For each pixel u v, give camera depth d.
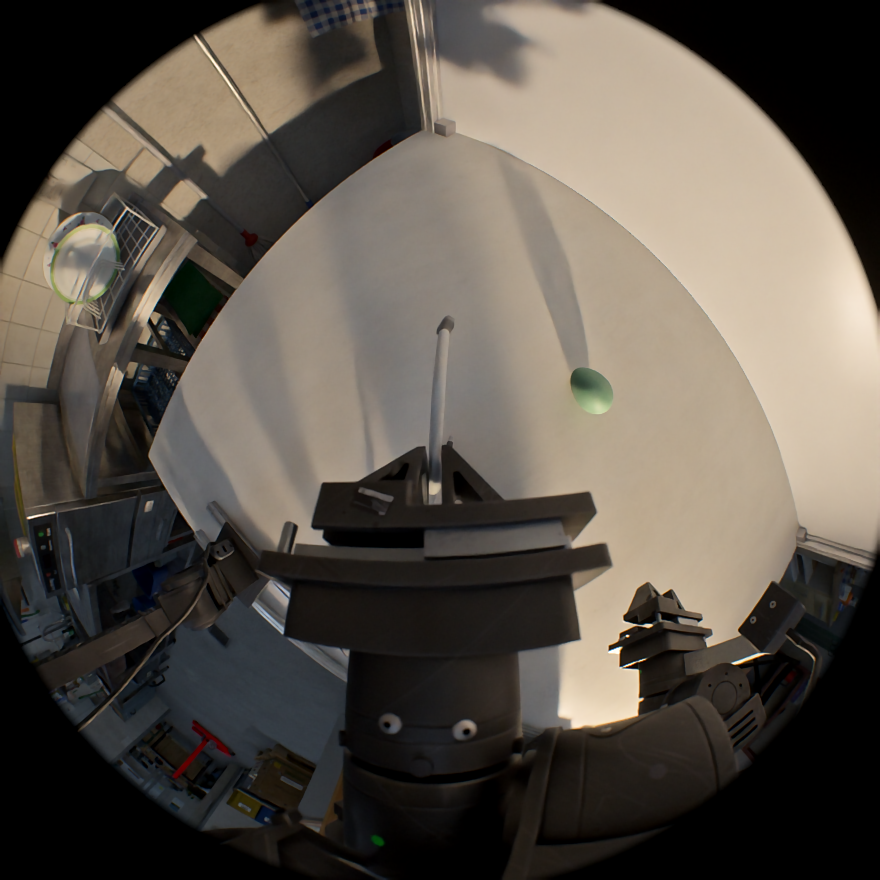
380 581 0.064
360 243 0.425
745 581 0.357
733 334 0.337
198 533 0.434
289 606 0.063
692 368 0.381
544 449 0.405
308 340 0.431
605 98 0.155
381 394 0.422
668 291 0.383
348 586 0.067
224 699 1.331
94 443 0.359
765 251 0.154
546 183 0.399
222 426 0.444
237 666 1.297
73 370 0.369
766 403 0.339
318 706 1.250
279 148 0.641
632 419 0.393
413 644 0.055
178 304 0.639
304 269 0.432
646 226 0.341
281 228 1.025
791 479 0.332
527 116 0.280
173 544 0.961
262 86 0.323
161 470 0.461
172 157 0.329
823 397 0.162
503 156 0.405
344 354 0.426
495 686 0.051
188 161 0.394
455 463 0.121
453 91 0.288
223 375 0.444
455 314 0.414
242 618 1.277
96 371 0.349
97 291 0.288
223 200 0.654
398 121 0.896
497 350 0.409
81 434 0.356
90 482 0.371
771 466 0.355
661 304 0.385
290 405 0.433
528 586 0.062
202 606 0.258
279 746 1.282
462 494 0.127
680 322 0.382
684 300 0.380
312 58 0.311
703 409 0.379
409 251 0.419
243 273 1.034
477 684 0.050
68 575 0.288
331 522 0.077
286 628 0.058
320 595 0.065
